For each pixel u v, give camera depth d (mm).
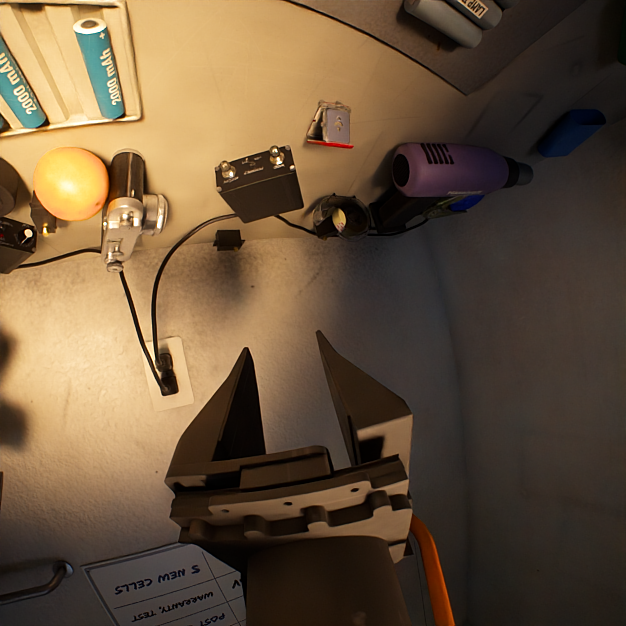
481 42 123
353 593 51
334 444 506
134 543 304
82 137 142
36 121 97
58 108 104
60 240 260
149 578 294
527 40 114
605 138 272
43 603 200
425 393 645
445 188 264
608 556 299
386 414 82
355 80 168
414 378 632
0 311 261
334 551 63
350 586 53
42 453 266
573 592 348
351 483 63
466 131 244
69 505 269
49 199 132
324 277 551
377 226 416
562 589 374
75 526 265
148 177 225
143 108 143
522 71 147
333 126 198
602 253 334
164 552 320
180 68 123
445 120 225
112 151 171
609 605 269
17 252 190
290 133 224
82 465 295
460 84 169
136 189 181
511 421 564
